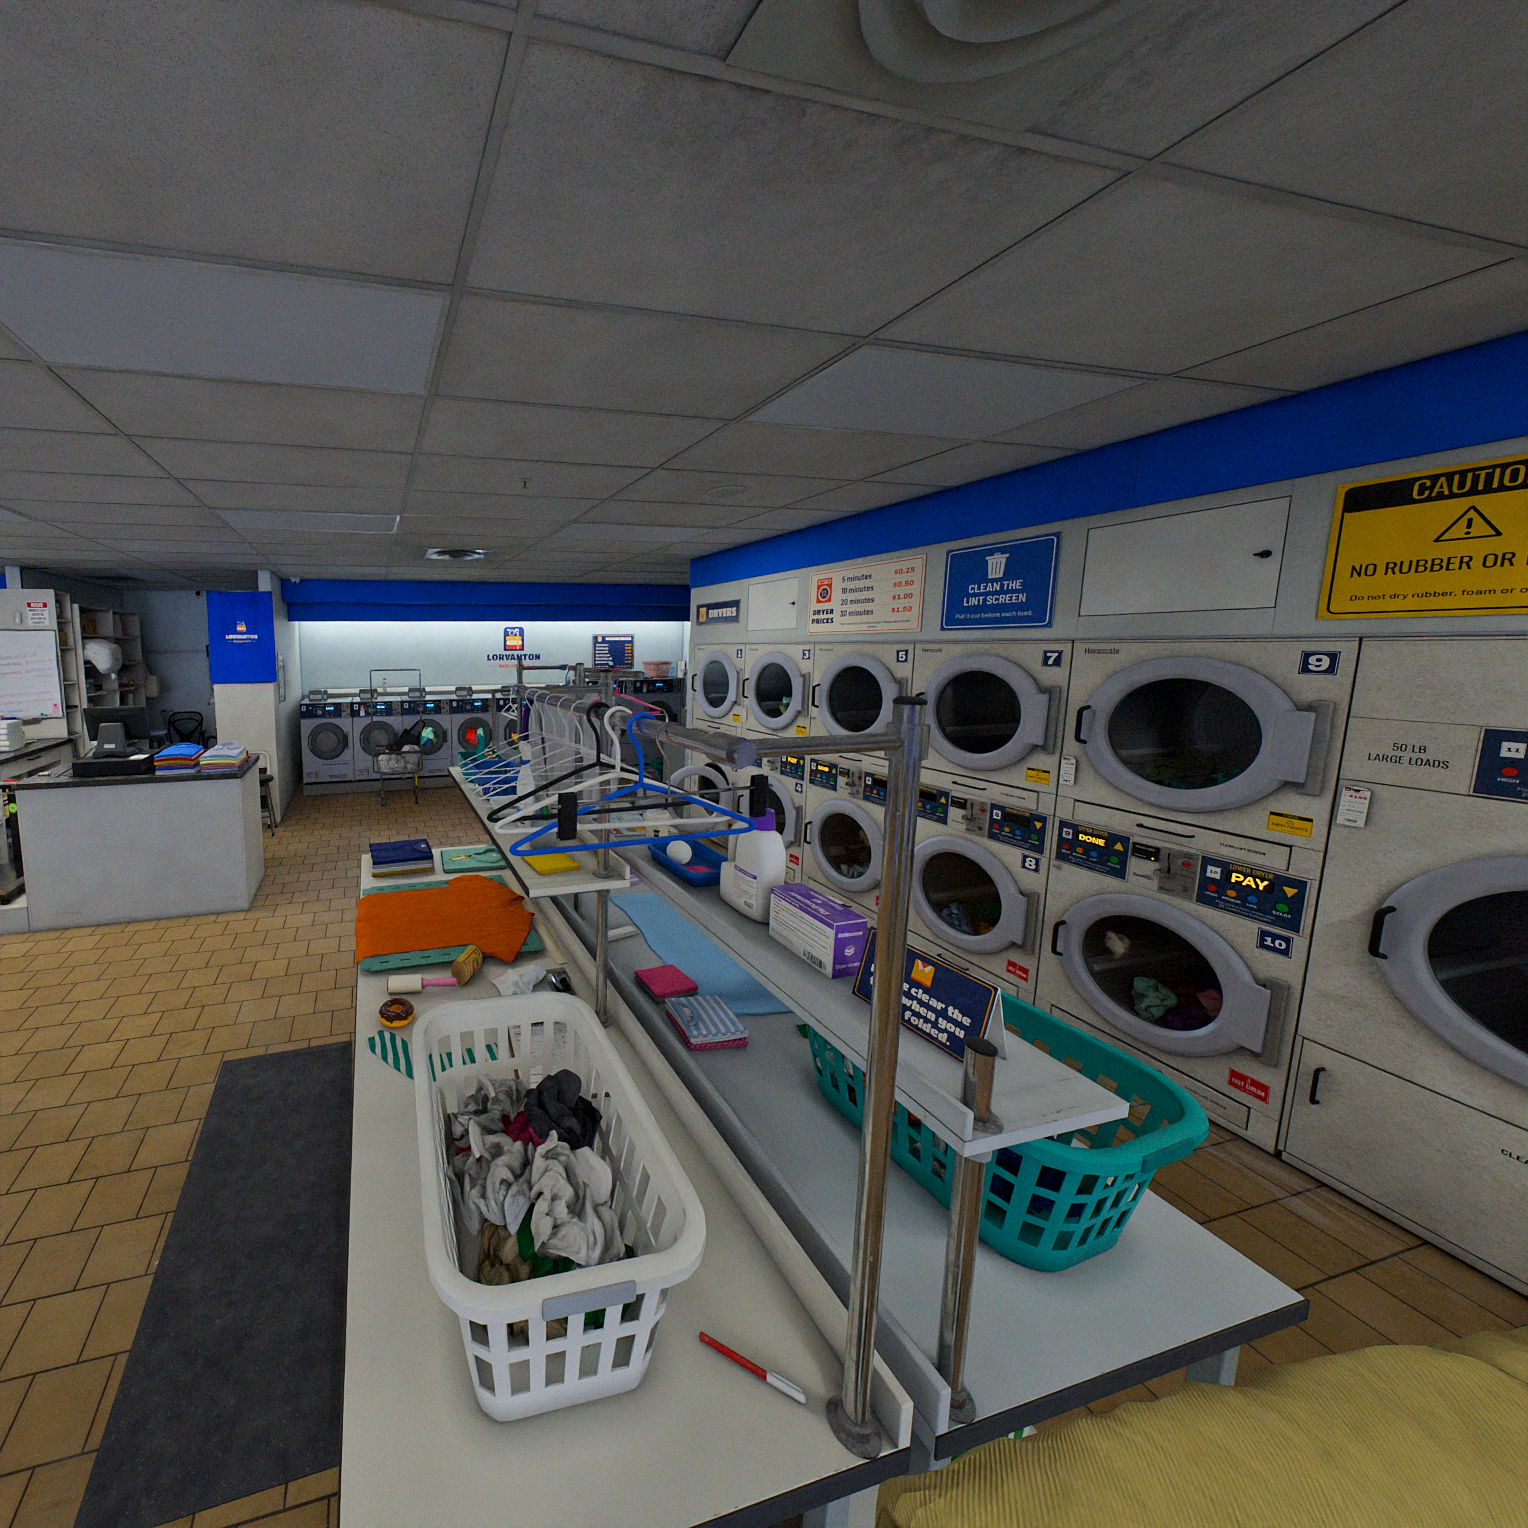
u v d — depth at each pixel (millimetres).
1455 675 1755
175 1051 2768
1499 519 1676
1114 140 996
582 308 1472
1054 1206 913
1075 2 757
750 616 4979
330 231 1196
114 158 1014
